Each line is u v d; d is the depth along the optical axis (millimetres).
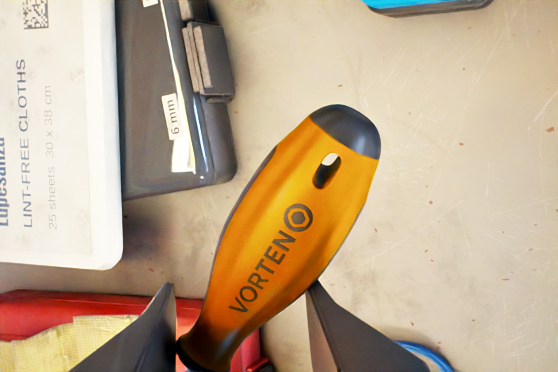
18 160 596
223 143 595
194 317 582
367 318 587
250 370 593
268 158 244
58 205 585
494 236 545
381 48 563
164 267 652
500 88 534
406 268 571
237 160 617
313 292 253
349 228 245
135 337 228
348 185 236
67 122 575
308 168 235
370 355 209
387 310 580
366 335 221
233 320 253
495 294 548
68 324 612
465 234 552
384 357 207
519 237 538
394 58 560
